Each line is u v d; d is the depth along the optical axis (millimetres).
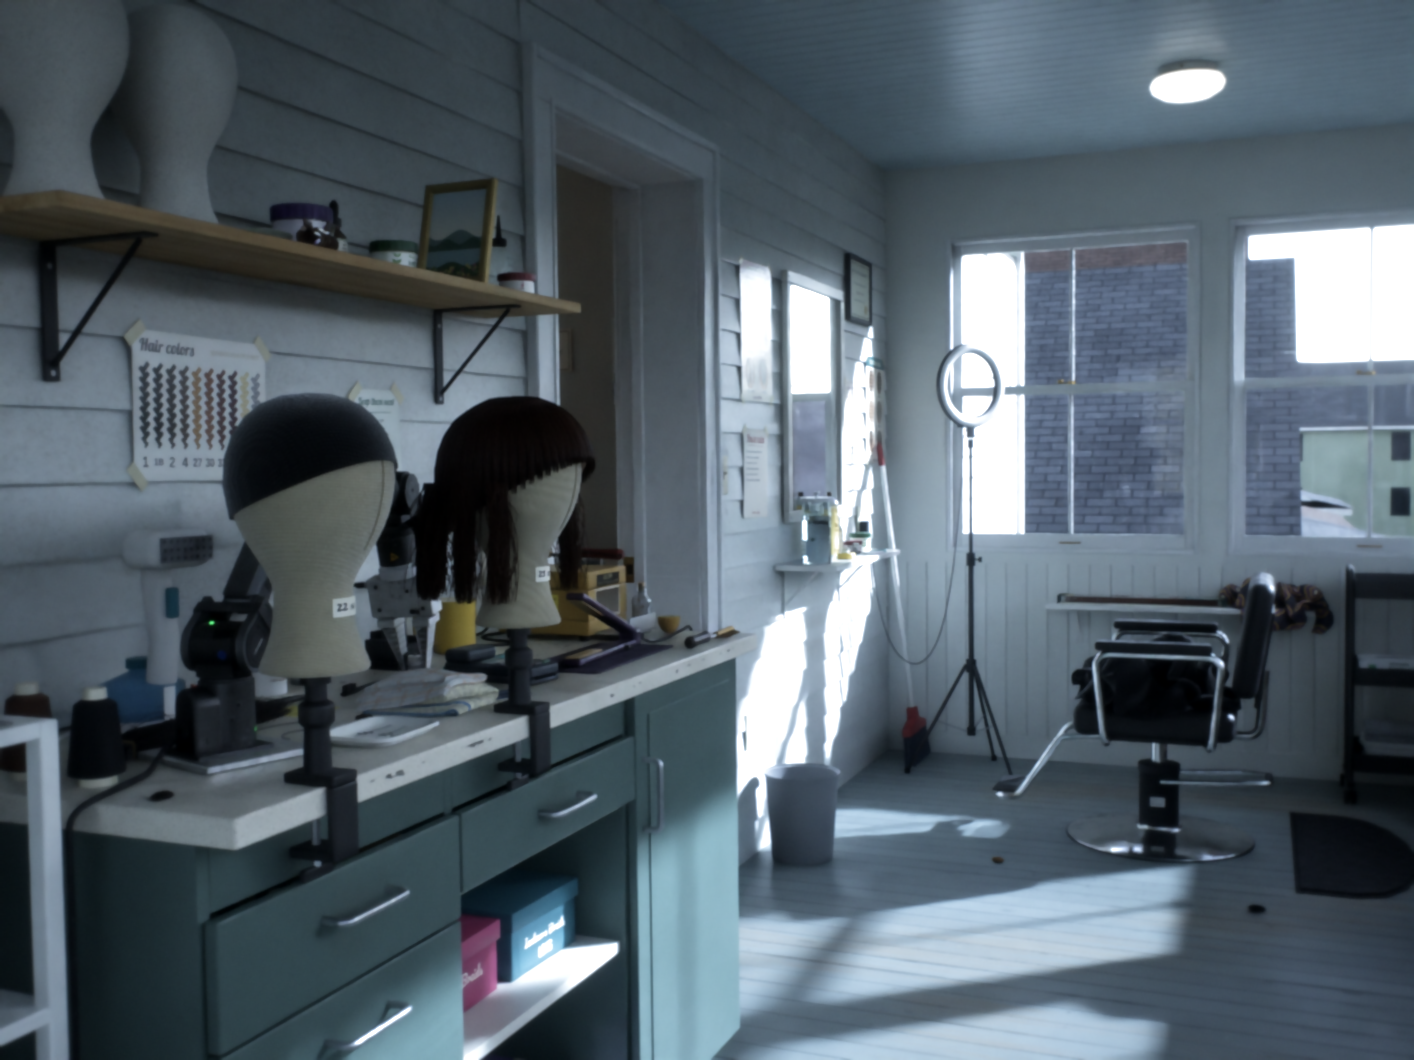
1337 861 4150
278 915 1465
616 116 3335
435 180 2652
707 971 2595
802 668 4772
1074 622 5565
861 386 5454
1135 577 5467
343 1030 1570
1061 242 5591
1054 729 5616
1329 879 3976
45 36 1590
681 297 3879
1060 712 5603
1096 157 5452
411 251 2354
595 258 5048
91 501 1881
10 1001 1354
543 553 1874
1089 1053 2861
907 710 5638
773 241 4464
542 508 1829
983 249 5712
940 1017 3054
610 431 5058
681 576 3920
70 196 1562
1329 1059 2820
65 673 1839
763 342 4376
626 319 3947
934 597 5779
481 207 2476
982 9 3700
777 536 4537
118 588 1924
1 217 1617
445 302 2527
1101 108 4771
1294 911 3732
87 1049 1445
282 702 1875
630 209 3913
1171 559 5416
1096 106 4743
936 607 5778
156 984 1404
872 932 3606
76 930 1443
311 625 1449
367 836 1641
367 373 2459
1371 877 3990
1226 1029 2973
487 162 2823
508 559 1789
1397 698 5131
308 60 2303
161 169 1811
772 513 4482
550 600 1887
